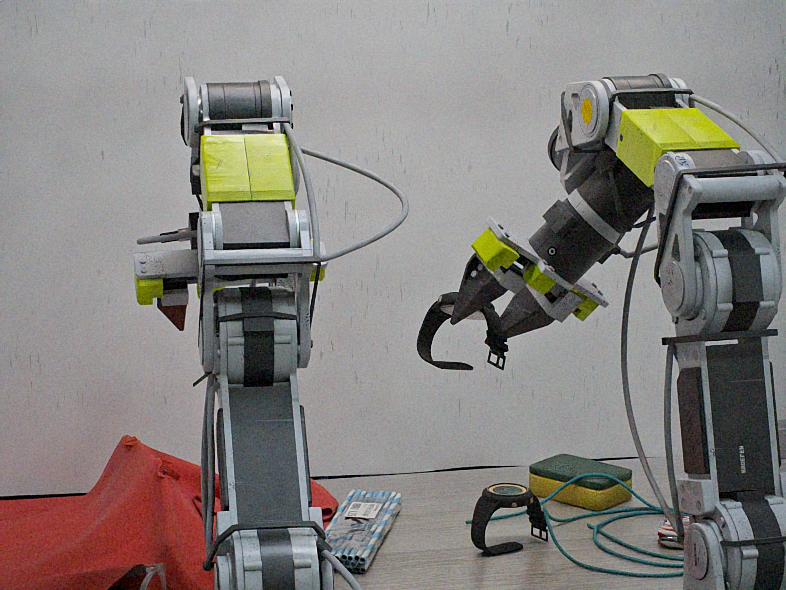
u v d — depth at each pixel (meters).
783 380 2.235
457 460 2.159
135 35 1.975
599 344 2.169
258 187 1.456
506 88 2.080
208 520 1.403
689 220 1.419
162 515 1.843
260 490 1.382
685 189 1.411
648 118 1.511
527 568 1.846
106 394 2.044
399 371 2.114
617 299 2.162
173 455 2.075
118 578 1.725
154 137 2.002
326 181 2.058
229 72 2.012
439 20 2.049
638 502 2.044
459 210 2.099
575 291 1.690
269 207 1.445
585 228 1.601
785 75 2.158
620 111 1.534
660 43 2.109
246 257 1.400
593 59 2.100
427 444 2.141
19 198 1.988
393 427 2.126
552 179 2.111
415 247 2.090
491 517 1.982
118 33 1.970
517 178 2.101
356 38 2.030
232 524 1.366
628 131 1.514
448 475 2.132
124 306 2.028
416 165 2.072
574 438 2.183
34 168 1.983
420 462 2.142
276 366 1.425
